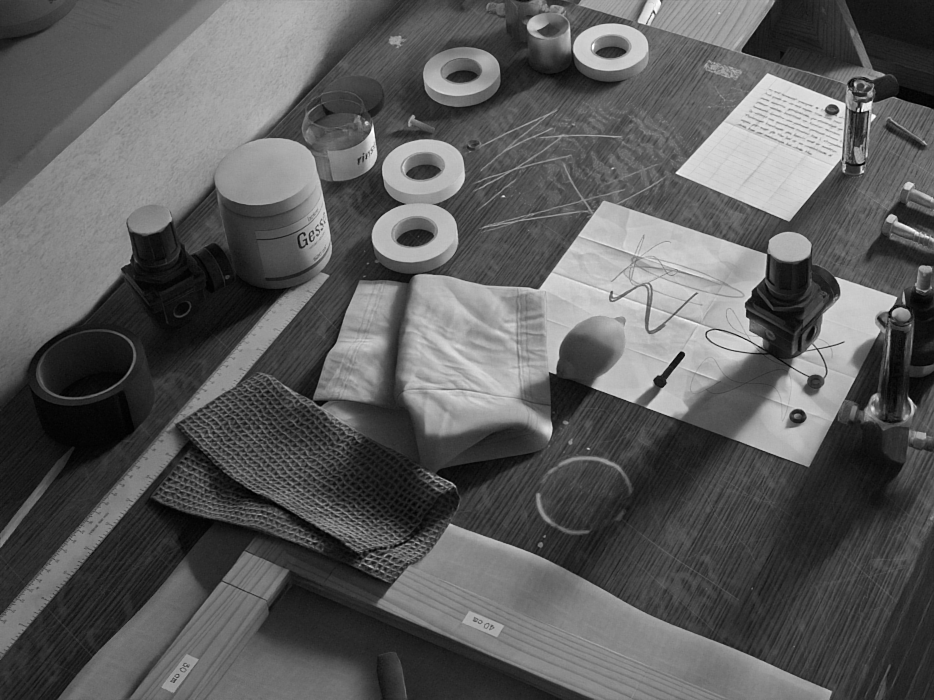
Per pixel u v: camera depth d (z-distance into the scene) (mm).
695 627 1399
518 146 1818
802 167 1797
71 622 1398
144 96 1672
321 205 1653
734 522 1474
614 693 1335
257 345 1613
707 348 1616
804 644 1389
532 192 1767
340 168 1756
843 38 2626
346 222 1734
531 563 1441
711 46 1942
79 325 1677
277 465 1506
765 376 1591
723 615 1408
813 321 1576
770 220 1741
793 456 1525
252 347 1611
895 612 1416
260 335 1622
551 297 1661
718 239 1720
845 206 1756
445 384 1546
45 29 1283
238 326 1632
